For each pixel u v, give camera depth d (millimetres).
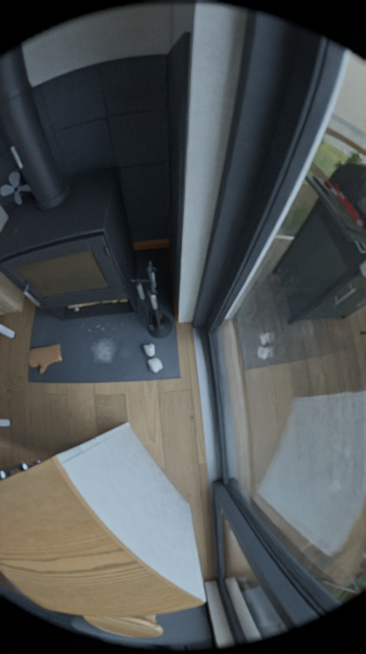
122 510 377
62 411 1046
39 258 608
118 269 804
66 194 612
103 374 1126
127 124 565
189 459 985
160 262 1387
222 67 127
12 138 271
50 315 1241
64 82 264
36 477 287
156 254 1411
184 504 816
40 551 191
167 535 425
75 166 713
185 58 122
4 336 1189
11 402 1030
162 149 723
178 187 462
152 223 1206
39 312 1247
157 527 430
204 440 1025
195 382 1137
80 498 288
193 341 1217
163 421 1059
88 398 1085
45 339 1183
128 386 1120
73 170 731
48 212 592
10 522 212
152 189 955
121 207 850
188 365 1169
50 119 417
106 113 489
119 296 969
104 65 246
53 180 517
